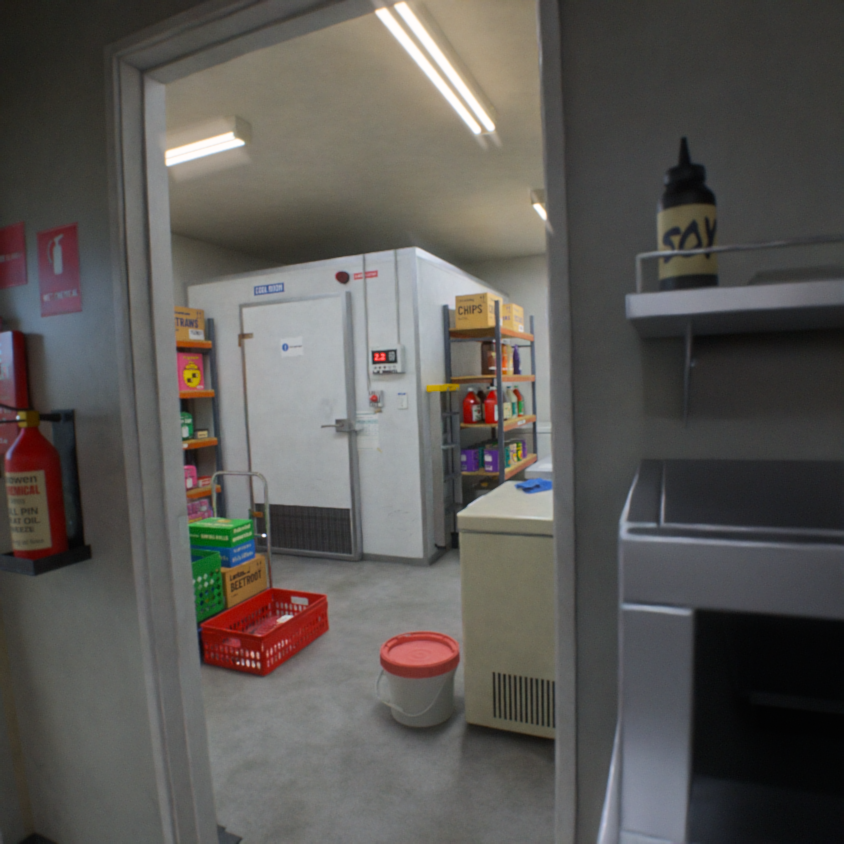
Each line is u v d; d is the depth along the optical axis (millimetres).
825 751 535
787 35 718
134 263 1220
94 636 1351
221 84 2506
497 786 1858
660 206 641
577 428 871
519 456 5116
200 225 4657
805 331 743
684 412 805
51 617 1413
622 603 421
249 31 1104
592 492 870
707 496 518
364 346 4317
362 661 2789
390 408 4274
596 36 812
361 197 4168
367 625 3220
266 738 2171
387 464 4322
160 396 1273
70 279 1281
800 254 737
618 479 853
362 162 3508
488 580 2095
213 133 2860
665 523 431
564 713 897
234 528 3170
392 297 4196
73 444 1315
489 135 3183
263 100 2675
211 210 4287
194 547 3237
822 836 430
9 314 1382
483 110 2748
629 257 822
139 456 1236
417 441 4211
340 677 2637
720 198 769
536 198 4127
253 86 2541
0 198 1366
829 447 742
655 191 800
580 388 864
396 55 2351
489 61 2422
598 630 882
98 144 1217
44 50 1268
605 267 836
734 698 642
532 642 2048
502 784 1866
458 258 6356
